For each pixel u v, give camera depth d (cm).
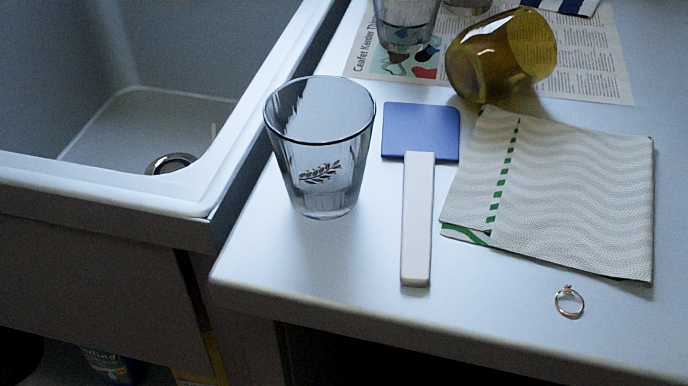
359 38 69.2
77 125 101.7
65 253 60.3
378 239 47.6
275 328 52.8
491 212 49.0
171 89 110.4
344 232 48.1
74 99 100.0
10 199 54.8
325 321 44.8
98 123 104.4
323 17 73.1
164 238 52.7
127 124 104.1
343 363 96.2
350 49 67.6
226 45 100.9
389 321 42.6
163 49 104.9
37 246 60.8
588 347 40.4
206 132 102.1
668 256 45.8
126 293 62.8
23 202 54.6
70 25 96.7
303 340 64.2
